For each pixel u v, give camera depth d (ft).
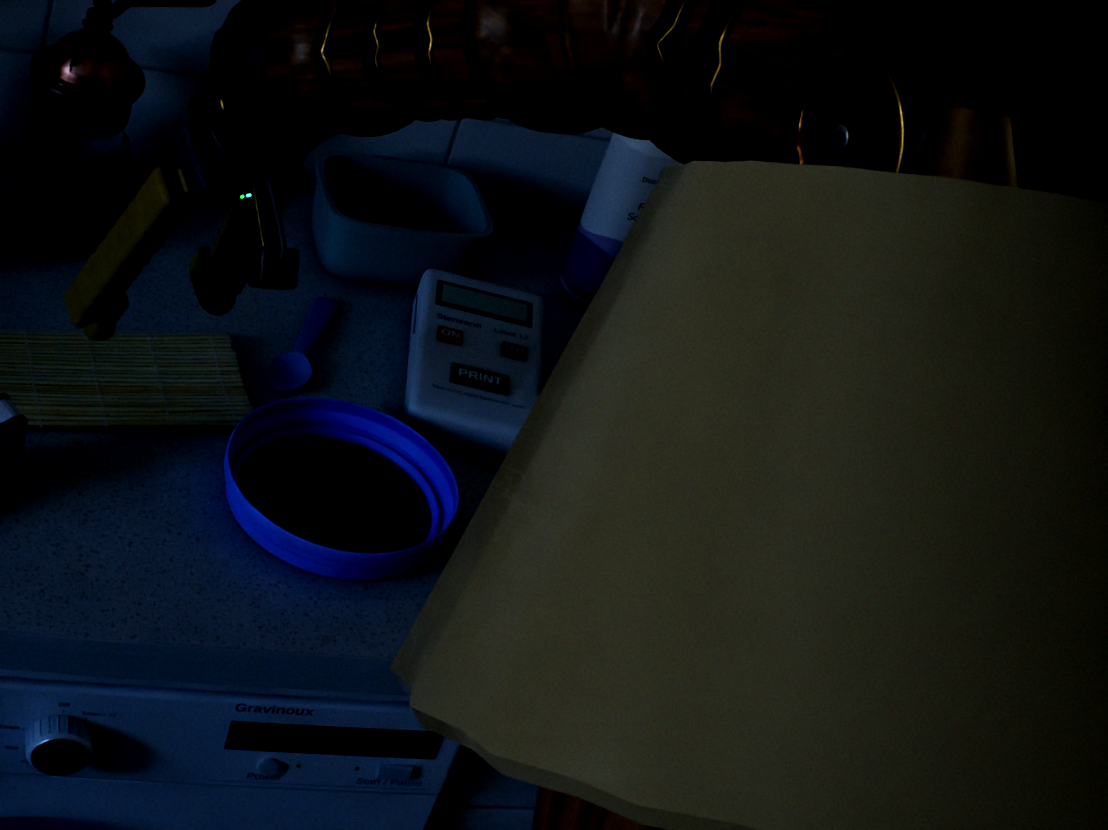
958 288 1.037
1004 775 0.951
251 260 3.535
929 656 0.975
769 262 1.089
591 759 1.021
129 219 3.773
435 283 5.237
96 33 4.849
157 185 3.647
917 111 1.656
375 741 4.544
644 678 1.020
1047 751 0.952
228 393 4.781
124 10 4.865
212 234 5.387
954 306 1.034
